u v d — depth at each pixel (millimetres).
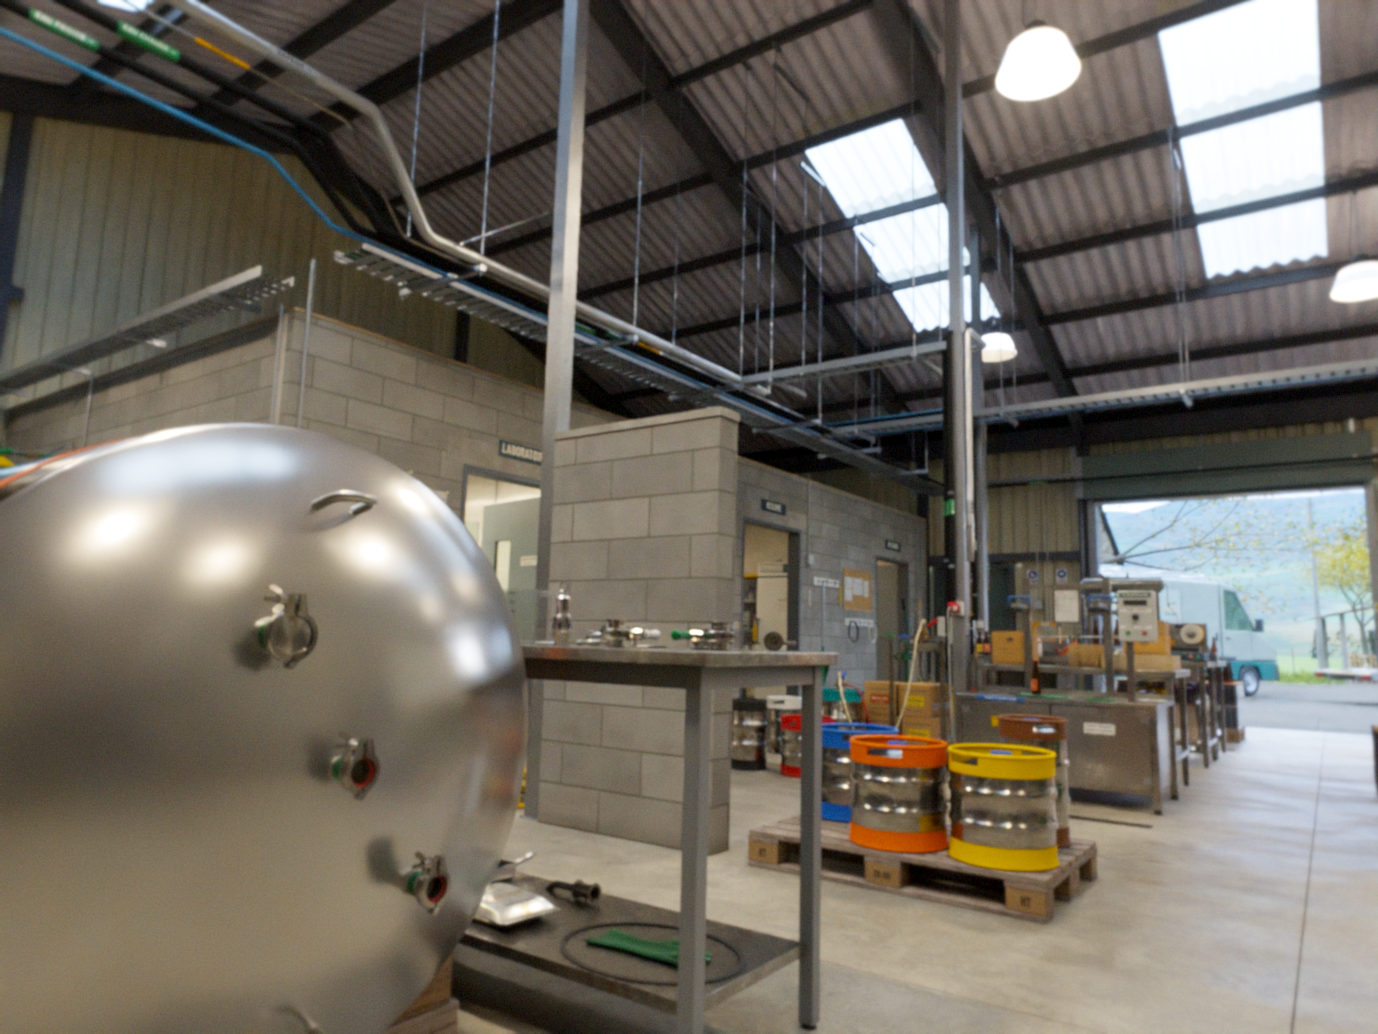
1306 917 3158
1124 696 5806
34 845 1081
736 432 4188
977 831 3192
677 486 4177
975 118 8630
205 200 9829
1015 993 2393
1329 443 10649
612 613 4311
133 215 9251
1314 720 12830
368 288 11516
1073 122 8440
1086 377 11898
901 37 7643
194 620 1230
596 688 4309
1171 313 10523
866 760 3468
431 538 1605
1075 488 12309
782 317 12104
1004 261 9824
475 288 5917
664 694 4068
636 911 2368
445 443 6276
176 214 9600
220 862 1219
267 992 1286
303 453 1465
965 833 3232
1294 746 9074
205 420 5895
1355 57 7347
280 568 1338
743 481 9485
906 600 13015
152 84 8932
